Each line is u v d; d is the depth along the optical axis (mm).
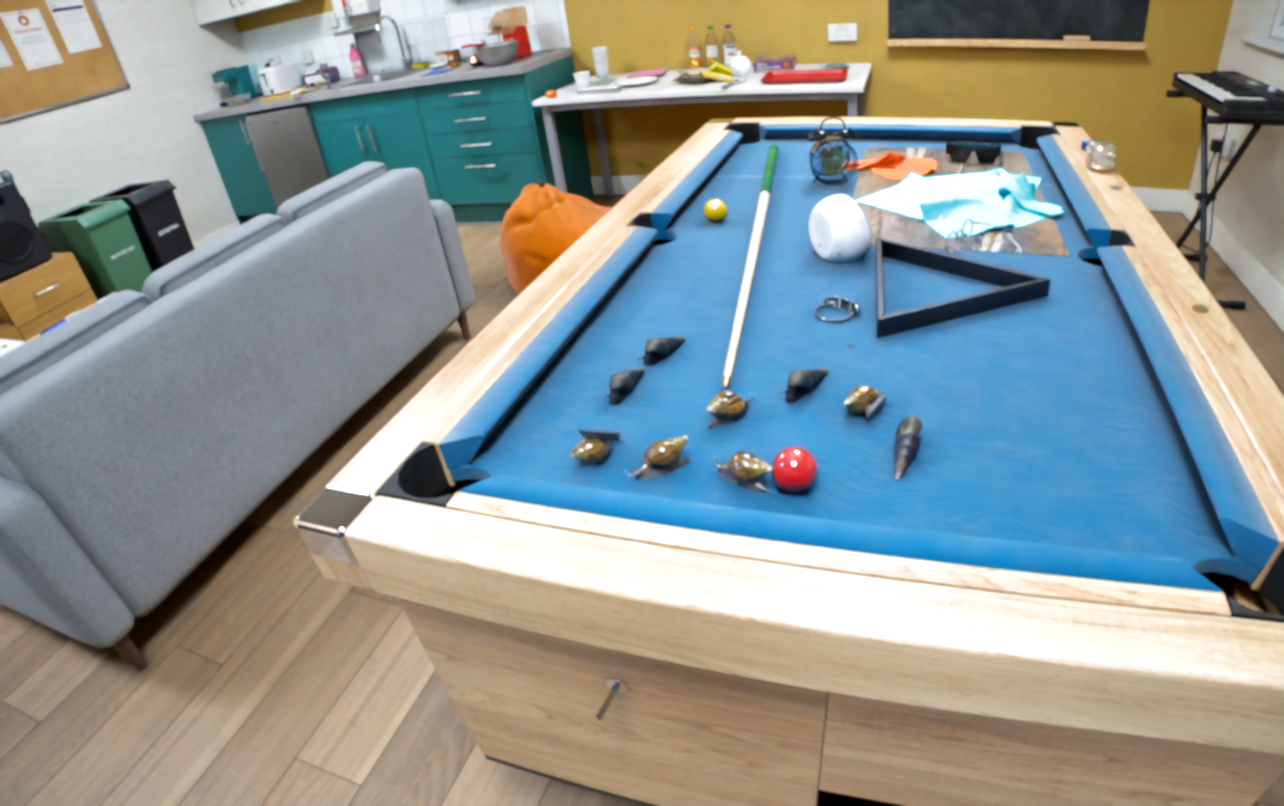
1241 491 623
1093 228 1204
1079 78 3123
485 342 1068
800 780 802
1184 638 501
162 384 1551
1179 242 2742
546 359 1016
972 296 1042
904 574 605
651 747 865
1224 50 2801
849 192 1590
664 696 778
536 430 931
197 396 1652
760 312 1137
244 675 1549
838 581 610
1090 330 982
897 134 1929
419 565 716
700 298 1203
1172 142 3124
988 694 555
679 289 1243
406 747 1368
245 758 1359
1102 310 1027
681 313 1164
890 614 572
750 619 593
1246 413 717
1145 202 3319
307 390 2013
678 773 888
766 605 598
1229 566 607
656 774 910
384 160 4030
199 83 4254
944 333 1021
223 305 1703
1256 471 639
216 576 1848
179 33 4052
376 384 2307
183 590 1809
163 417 1561
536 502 748
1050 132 1811
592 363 1060
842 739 721
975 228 1324
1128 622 523
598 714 746
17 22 3164
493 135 3720
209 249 1804
